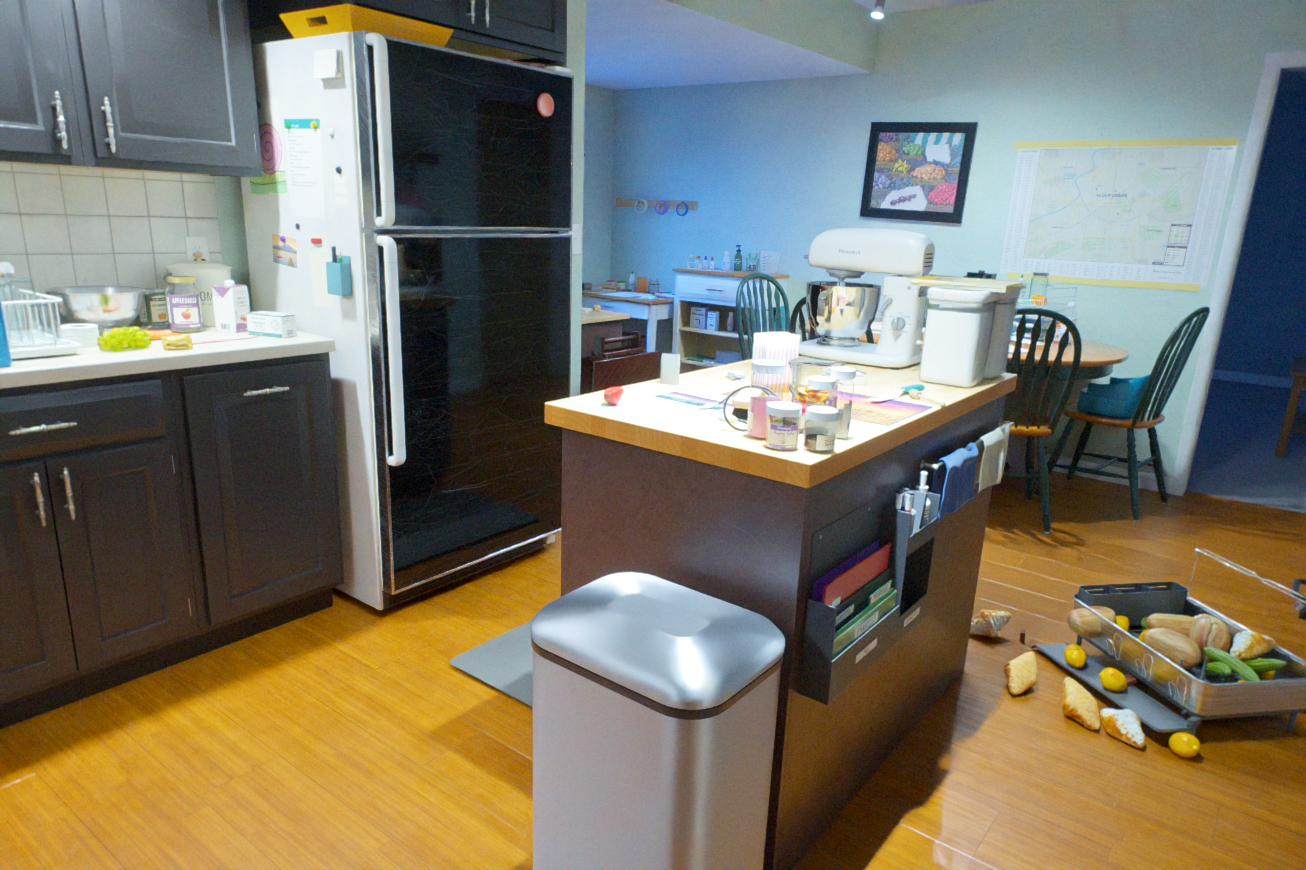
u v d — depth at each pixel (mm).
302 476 2590
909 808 2010
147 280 2715
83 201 2540
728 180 5721
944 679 2486
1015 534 3796
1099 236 4451
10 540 2031
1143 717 2335
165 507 2289
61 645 2158
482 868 1778
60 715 2240
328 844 1829
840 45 4634
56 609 2133
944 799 2047
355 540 2809
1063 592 3221
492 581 3111
